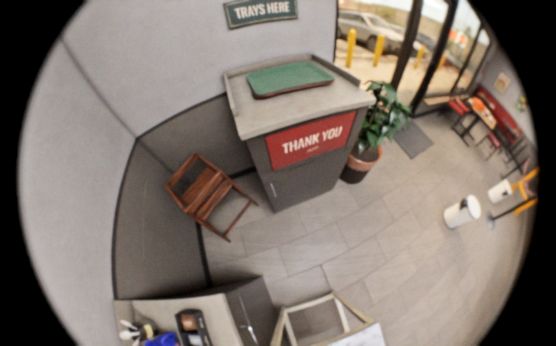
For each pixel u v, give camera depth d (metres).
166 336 0.245
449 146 1.610
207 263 1.259
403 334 0.637
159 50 0.492
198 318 0.327
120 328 0.210
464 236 0.917
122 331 0.208
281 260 1.236
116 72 0.431
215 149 1.275
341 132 0.721
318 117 0.583
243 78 0.770
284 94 0.611
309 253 1.240
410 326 0.659
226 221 1.478
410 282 0.906
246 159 1.540
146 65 0.515
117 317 0.234
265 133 0.564
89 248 0.285
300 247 1.278
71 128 0.272
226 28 0.554
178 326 0.294
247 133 0.506
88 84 0.339
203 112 0.947
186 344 0.266
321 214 1.412
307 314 0.957
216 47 0.627
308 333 0.857
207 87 0.813
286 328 0.904
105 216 0.437
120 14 0.205
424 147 1.650
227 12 0.471
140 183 0.788
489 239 0.710
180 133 0.997
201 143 1.160
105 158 0.511
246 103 0.606
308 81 0.631
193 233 1.269
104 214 0.434
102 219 0.413
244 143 1.350
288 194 1.121
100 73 0.364
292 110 0.541
